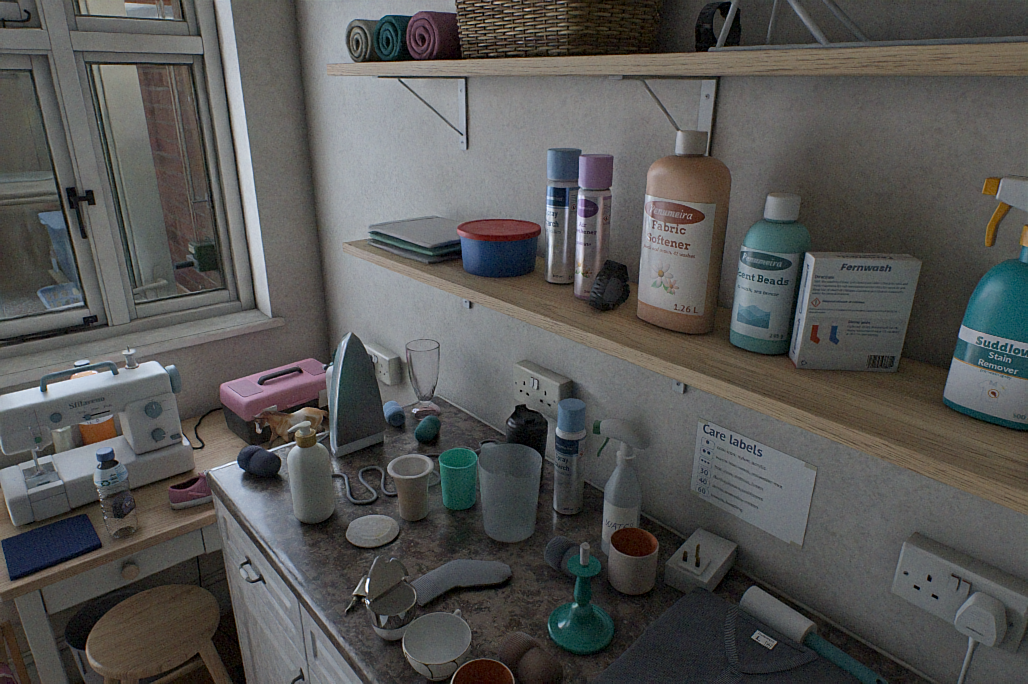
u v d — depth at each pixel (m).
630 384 1.269
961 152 0.783
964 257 0.805
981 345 0.696
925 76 0.792
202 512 1.586
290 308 2.168
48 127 1.755
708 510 1.196
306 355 2.251
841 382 0.806
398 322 1.891
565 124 1.241
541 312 1.043
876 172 0.857
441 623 0.998
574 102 1.212
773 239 0.834
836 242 0.916
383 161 1.752
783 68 0.666
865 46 0.664
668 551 1.214
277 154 2.006
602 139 1.183
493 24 1.013
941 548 0.893
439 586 1.109
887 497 0.944
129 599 1.742
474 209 1.507
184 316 2.084
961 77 0.766
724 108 0.995
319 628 1.101
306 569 1.165
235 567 1.466
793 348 0.855
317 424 1.813
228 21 1.852
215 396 2.089
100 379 1.624
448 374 1.753
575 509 1.308
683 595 1.110
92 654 1.575
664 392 1.210
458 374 1.716
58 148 1.781
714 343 0.923
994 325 0.682
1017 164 0.746
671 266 0.936
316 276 2.195
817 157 0.909
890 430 0.695
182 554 1.589
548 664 0.916
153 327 2.035
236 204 2.091
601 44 0.935
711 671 0.913
